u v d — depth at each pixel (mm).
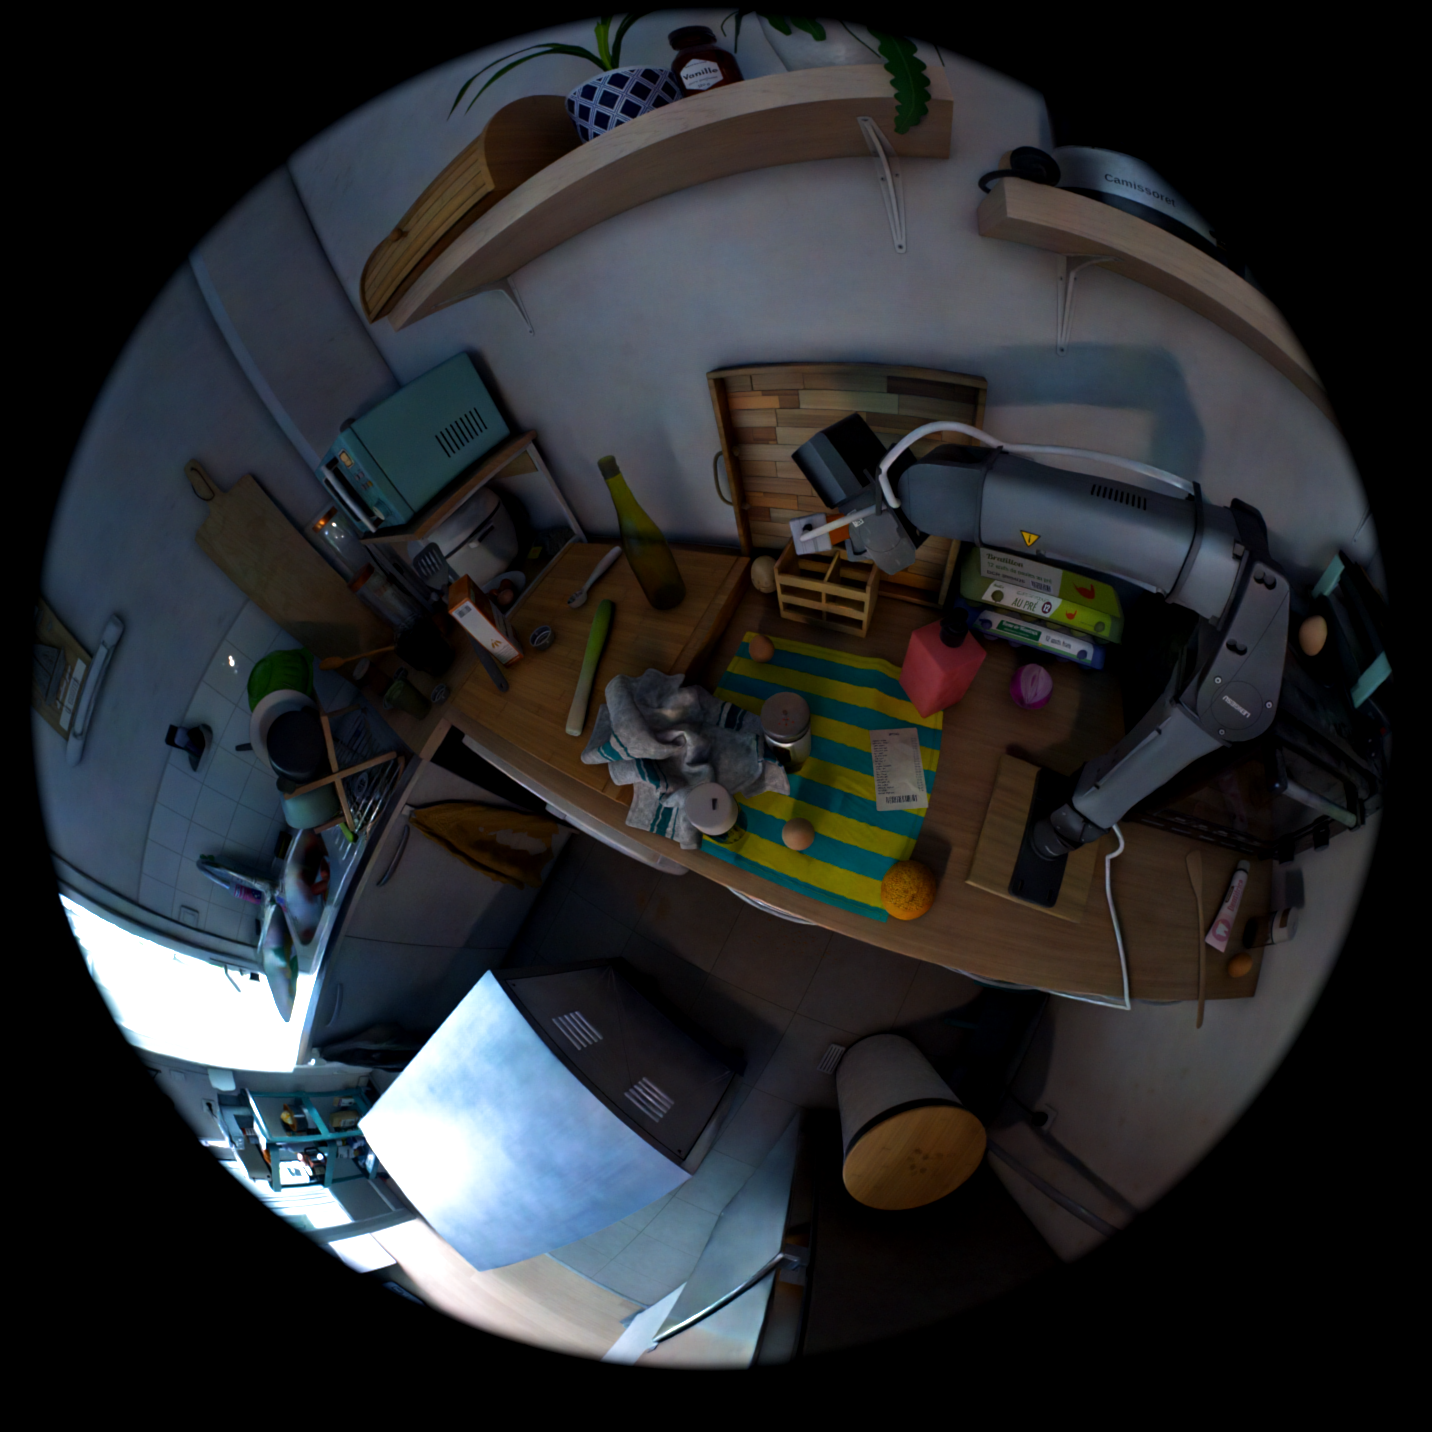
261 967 508
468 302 444
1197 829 247
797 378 450
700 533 850
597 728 595
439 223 150
